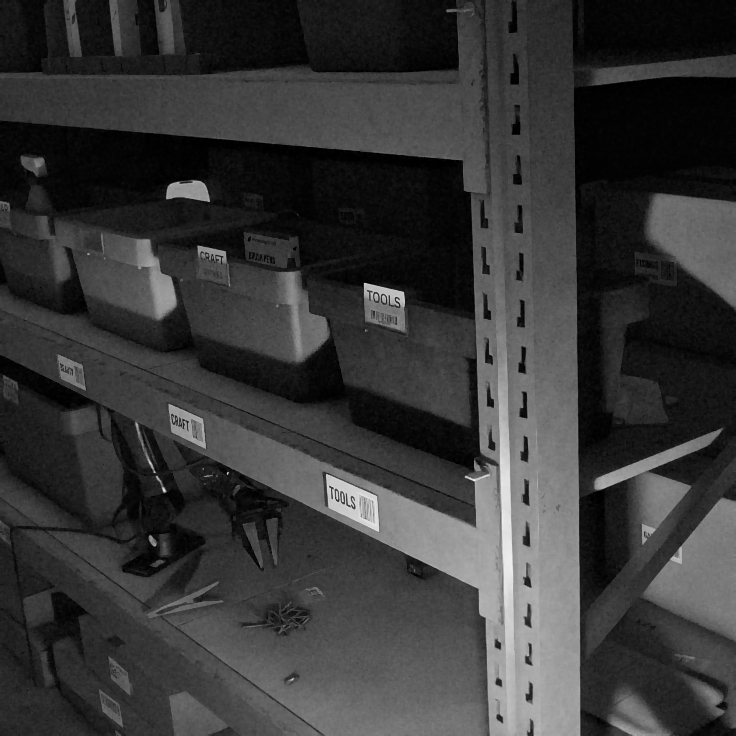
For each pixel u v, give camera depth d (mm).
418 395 1618
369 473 1587
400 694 1994
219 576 2456
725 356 1969
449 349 1490
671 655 2056
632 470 1566
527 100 1197
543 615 1360
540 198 1232
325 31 1640
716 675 1986
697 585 2129
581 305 1509
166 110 1773
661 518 2166
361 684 2031
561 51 1211
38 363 2416
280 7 1938
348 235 2086
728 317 1947
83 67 2145
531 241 1237
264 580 2427
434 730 1888
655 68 1447
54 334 2404
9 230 2593
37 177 2601
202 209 2471
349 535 2610
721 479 1577
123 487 2733
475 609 2258
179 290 2199
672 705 1890
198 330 2072
